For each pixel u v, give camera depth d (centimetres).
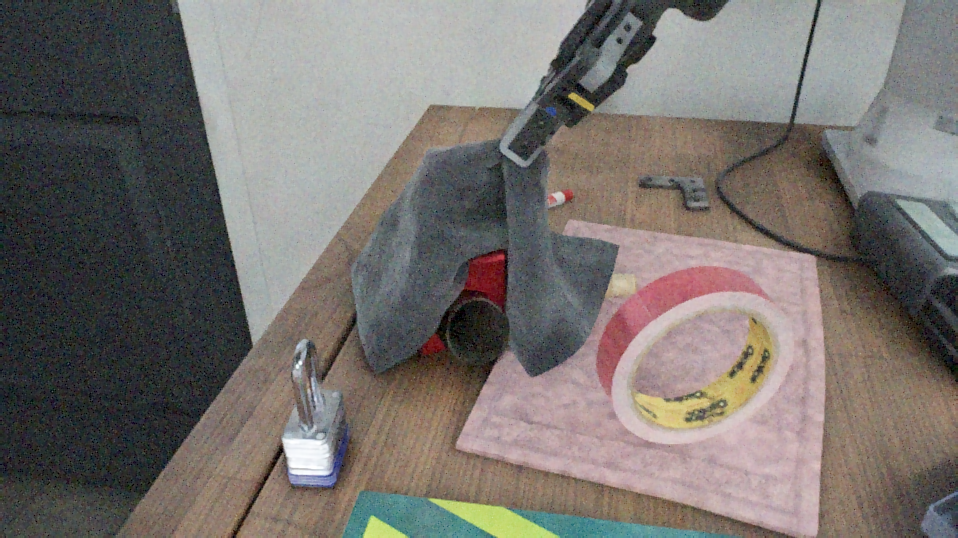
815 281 56.9
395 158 79.0
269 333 53.5
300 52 98.4
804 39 85.3
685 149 79.5
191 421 144.2
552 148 80.4
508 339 49.0
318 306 56.2
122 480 158.7
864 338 51.6
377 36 95.2
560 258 52.5
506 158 46.5
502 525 36.3
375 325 49.1
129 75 107.3
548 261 47.3
